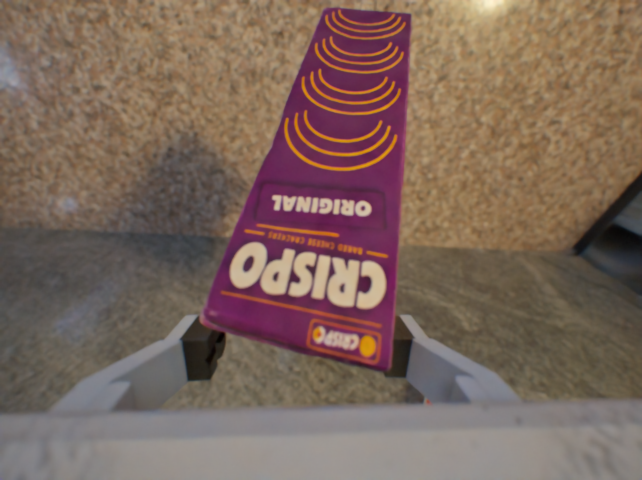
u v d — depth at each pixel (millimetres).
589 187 581
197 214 609
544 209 617
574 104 471
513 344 430
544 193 589
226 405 320
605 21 398
